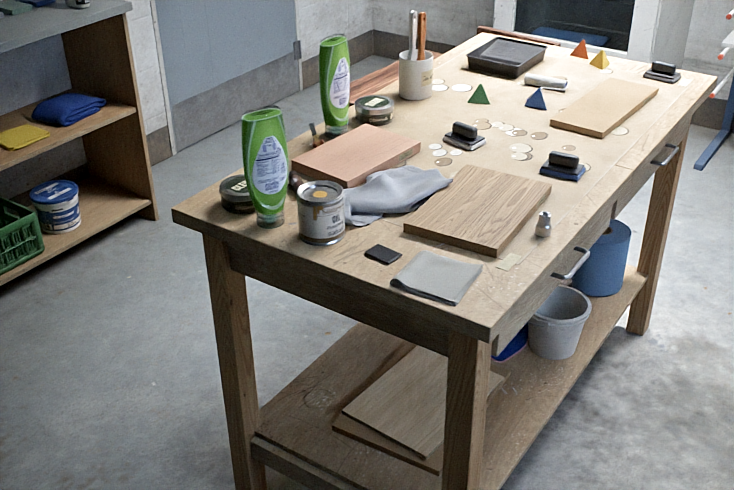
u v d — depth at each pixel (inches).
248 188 65.18
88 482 90.17
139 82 146.07
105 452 93.86
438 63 98.80
